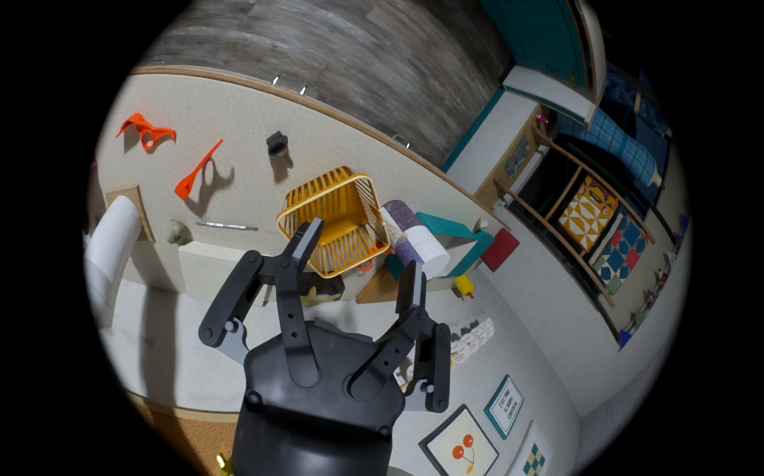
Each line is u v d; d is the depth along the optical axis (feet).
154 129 0.259
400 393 0.251
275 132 0.679
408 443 0.944
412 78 3.174
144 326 0.404
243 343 0.213
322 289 1.508
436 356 0.317
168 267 0.689
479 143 4.522
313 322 0.279
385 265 1.771
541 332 3.761
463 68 3.276
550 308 3.747
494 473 0.620
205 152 0.537
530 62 2.600
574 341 2.901
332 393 0.212
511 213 5.082
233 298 0.227
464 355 1.695
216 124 0.494
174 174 0.478
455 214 1.777
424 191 1.378
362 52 2.425
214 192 0.680
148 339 0.381
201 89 0.341
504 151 3.974
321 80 2.561
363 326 1.849
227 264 0.878
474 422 1.264
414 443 0.956
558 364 3.027
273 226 1.003
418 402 0.262
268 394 0.168
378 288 1.891
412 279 0.421
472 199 1.736
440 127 4.376
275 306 1.447
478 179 4.495
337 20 1.742
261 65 1.822
